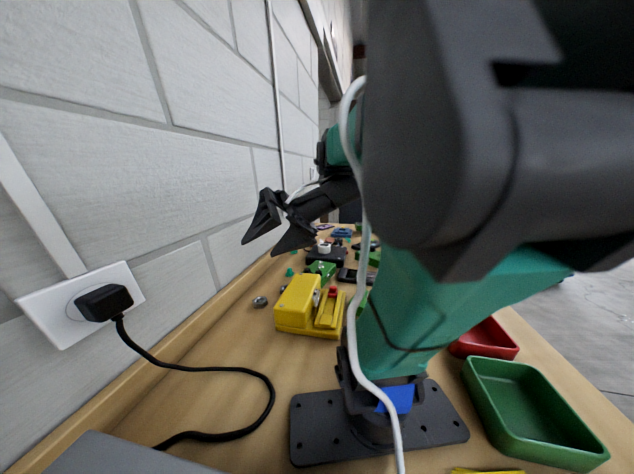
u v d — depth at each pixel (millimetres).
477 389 253
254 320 413
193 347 351
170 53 292
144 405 265
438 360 324
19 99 171
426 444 219
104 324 230
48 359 199
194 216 357
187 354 338
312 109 1031
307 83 918
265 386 287
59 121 193
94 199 222
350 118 181
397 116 62
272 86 601
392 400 203
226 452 220
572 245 74
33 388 191
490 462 211
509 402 262
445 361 322
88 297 202
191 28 321
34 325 188
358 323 194
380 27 69
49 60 184
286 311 356
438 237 51
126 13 237
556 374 300
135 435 235
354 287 525
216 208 410
